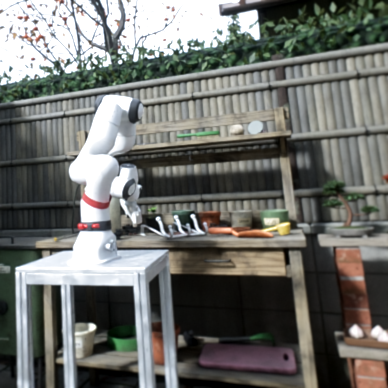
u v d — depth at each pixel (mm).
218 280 2490
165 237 2060
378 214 2253
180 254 1926
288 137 2244
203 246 1864
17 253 2347
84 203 1663
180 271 1916
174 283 2585
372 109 2326
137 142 2825
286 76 2519
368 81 2350
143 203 2740
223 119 2407
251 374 1812
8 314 2328
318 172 2384
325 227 2299
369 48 2348
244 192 2515
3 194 3178
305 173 2410
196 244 1876
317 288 2292
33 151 3124
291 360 1862
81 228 1626
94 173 1626
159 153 2752
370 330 1829
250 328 2391
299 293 1718
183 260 1917
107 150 1758
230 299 2451
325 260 2291
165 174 2726
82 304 2796
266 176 2486
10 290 2339
